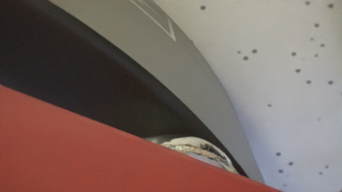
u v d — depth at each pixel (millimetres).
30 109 99
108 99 142
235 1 233
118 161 94
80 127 100
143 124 144
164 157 103
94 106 143
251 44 238
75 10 143
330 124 247
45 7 137
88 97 142
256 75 241
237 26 236
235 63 239
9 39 138
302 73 241
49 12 137
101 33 140
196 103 155
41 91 141
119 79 141
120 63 140
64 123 99
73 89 141
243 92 243
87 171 88
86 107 143
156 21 201
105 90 142
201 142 139
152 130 145
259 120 246
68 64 140
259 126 247
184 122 144
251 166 167
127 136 105
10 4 136
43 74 140
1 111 95
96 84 141
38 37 138
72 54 139
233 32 236
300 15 235
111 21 156
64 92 142
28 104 101
